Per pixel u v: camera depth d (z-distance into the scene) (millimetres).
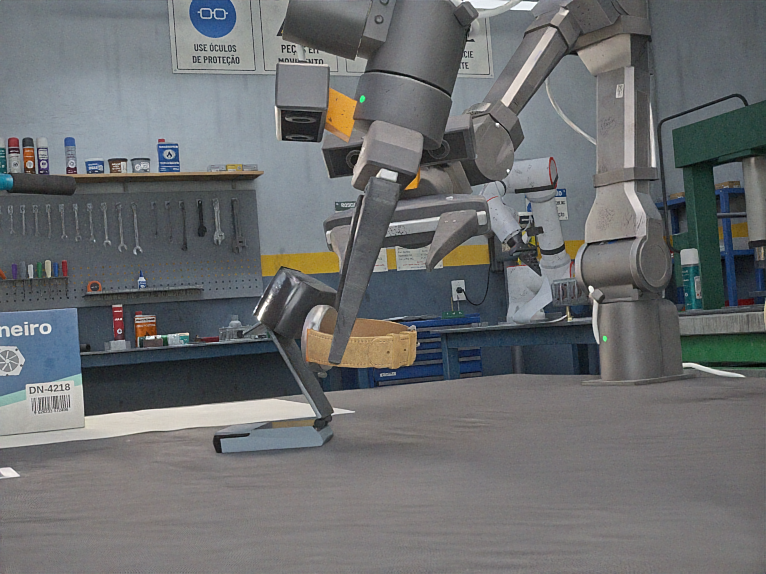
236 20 6308
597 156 1197
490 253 6675
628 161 1168
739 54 6592
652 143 1201
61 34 5946
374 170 641
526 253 3590
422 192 929
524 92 1069
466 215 876
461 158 905
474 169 1011
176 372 6068
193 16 6216
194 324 6121
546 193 4042
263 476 617
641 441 645
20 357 1092
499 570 340
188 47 6195
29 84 5869
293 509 491
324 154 917
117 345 5399
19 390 1090
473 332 4122
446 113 677
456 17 667
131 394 5971
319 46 678
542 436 713
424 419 913
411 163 619
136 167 5908
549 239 4128
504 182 4037
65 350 1111
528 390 1178
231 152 6256
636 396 983
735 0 6597
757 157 4189
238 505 516
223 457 735
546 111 7038
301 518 465
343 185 6496
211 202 6181
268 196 6322
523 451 640
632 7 1158
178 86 6166
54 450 889
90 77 5989
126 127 6045
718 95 6786
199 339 5793
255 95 6329
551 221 4099
